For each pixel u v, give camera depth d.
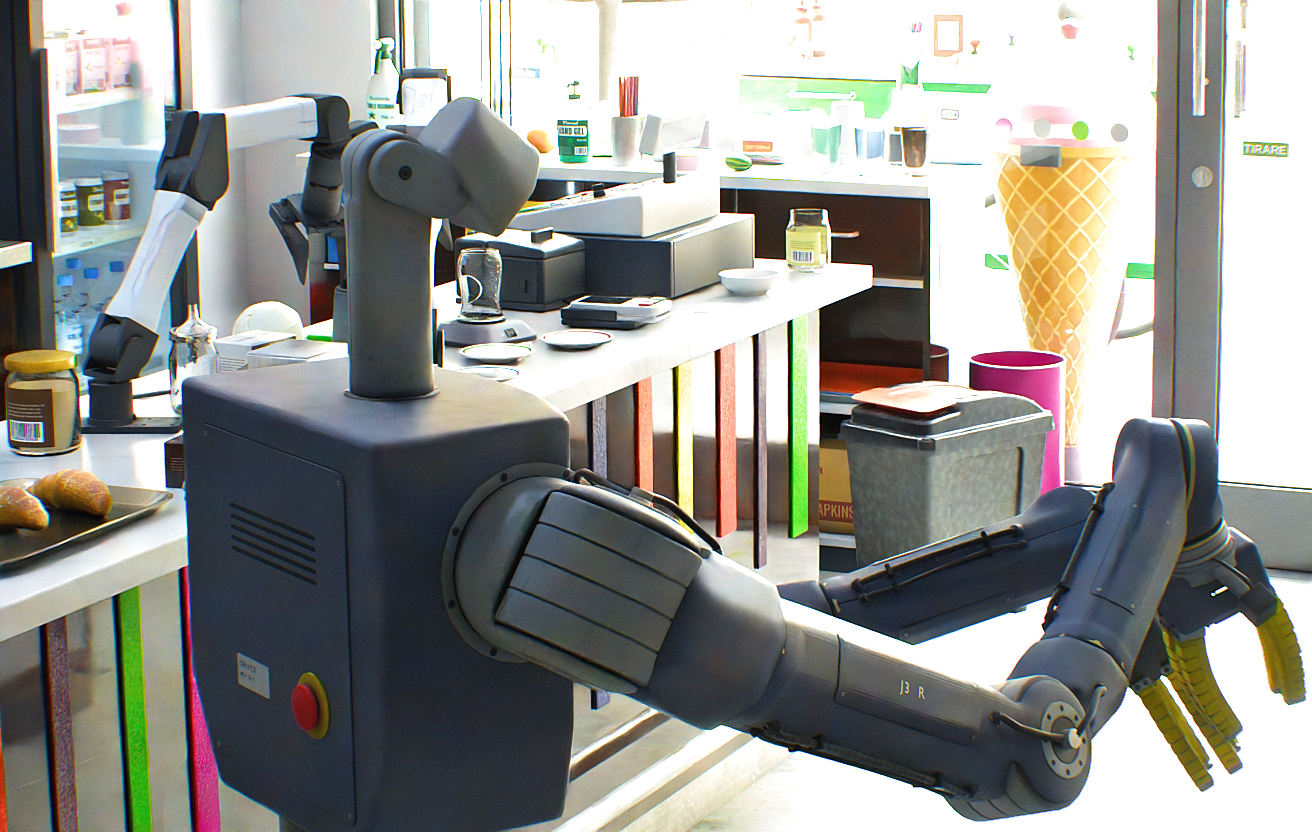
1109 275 7.855
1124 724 6.050
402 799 2.151
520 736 2.180
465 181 2.204
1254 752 5.858
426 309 2.231
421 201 2.197
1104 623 2.449
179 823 3.971
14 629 3.443
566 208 5.445
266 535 2.221
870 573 2.728
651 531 2.041
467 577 2.108
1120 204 7.784
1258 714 6.097
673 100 8.227
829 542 7.191
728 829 5.473
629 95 7.248
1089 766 2.367
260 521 2.227
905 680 2.227
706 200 5.624
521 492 2.115
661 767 5.124
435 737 2.139
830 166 7.230
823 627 2.185
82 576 3.558
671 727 5.351
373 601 2.102
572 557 2.040
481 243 5.306
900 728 2.227
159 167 4.416
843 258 7.026
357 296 2.215
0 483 3.942
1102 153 7.689
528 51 17.278
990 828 5.459
